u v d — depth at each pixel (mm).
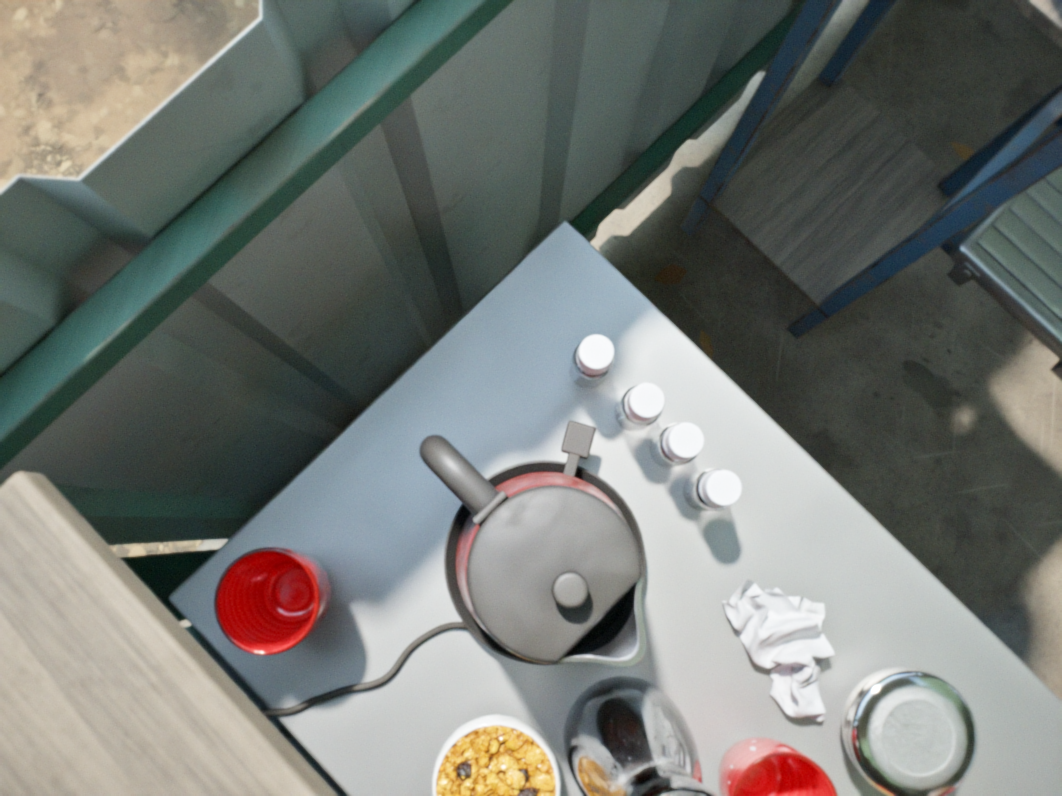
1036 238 1121
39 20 1725
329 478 807
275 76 484
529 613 573
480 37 638
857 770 775
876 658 787
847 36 1391
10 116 1698
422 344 1224
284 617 781
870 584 796
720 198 1492
